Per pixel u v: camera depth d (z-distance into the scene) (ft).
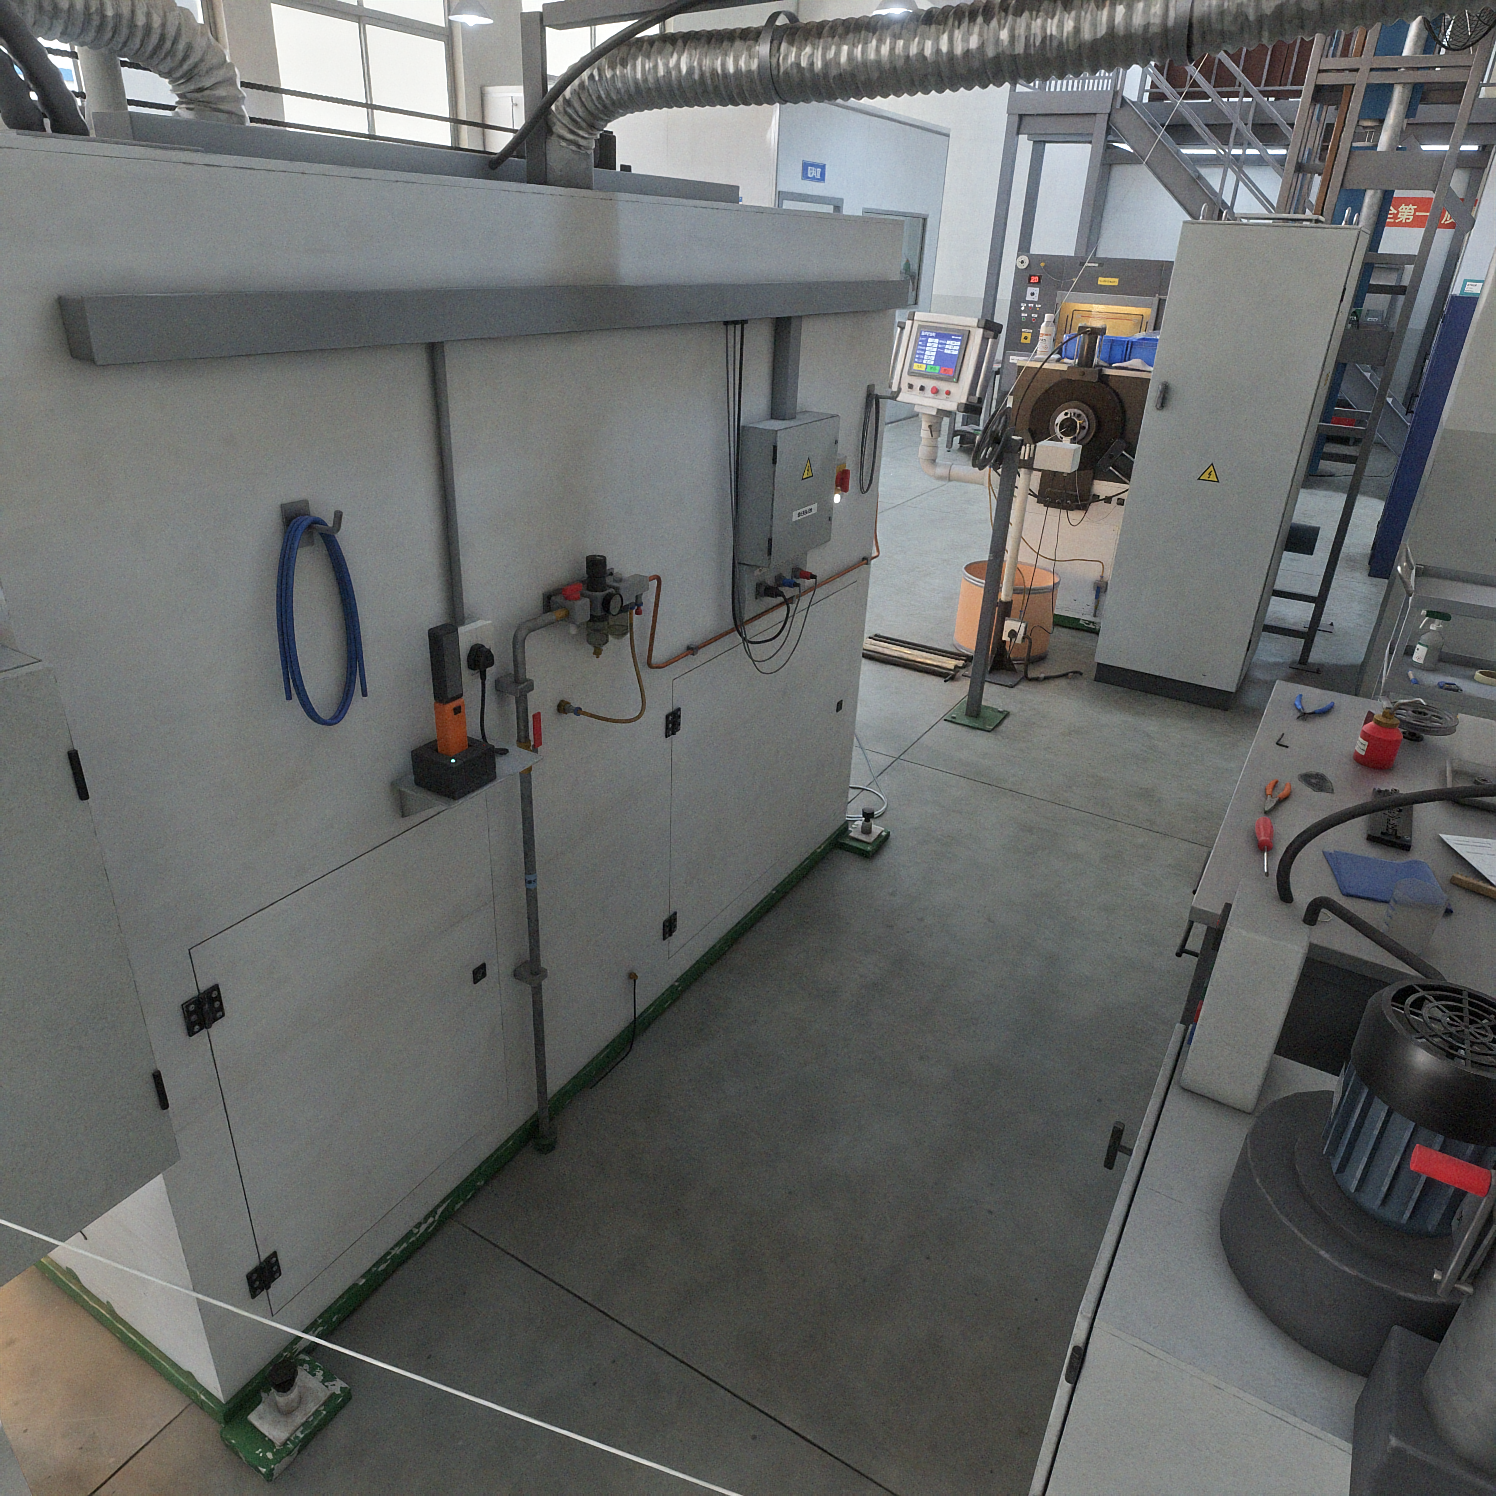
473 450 5.267
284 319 4.013
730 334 6.982
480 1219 6.791
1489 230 27.791
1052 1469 4.279
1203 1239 4.007
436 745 5.325
